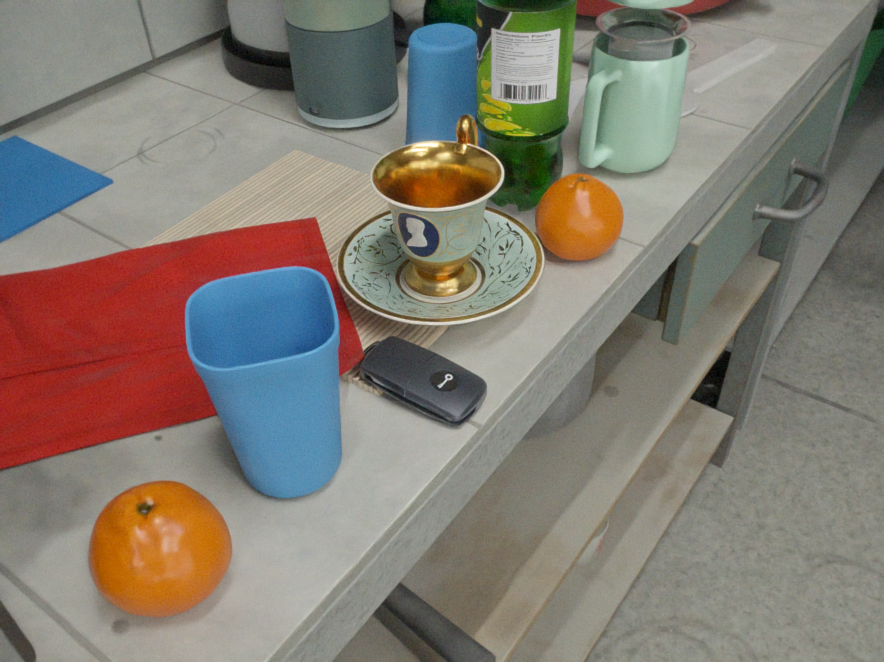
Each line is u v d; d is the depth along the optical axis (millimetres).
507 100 529
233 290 382
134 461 429
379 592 409
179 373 475
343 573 376
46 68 725
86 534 396
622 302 559
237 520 399
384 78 680
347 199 607
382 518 397
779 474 1409
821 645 1178
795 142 815
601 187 526
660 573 1273
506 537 812
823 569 1269
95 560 341
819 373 1589
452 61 582
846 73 901
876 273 1817
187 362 482
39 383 473
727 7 881
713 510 1358
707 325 1040
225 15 860
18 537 396
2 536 396
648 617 1218
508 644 728
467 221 465
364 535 390
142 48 795
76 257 570
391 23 669
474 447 441
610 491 850
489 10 500
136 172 655
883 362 1607
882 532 1316
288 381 346
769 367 1606
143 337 499
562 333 495
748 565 1279
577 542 805
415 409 451
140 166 662
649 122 588
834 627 1197
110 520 343
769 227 1118
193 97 756
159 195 628
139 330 504
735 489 1388
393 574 415
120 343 495
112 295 528
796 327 1691
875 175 1799
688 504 1368
